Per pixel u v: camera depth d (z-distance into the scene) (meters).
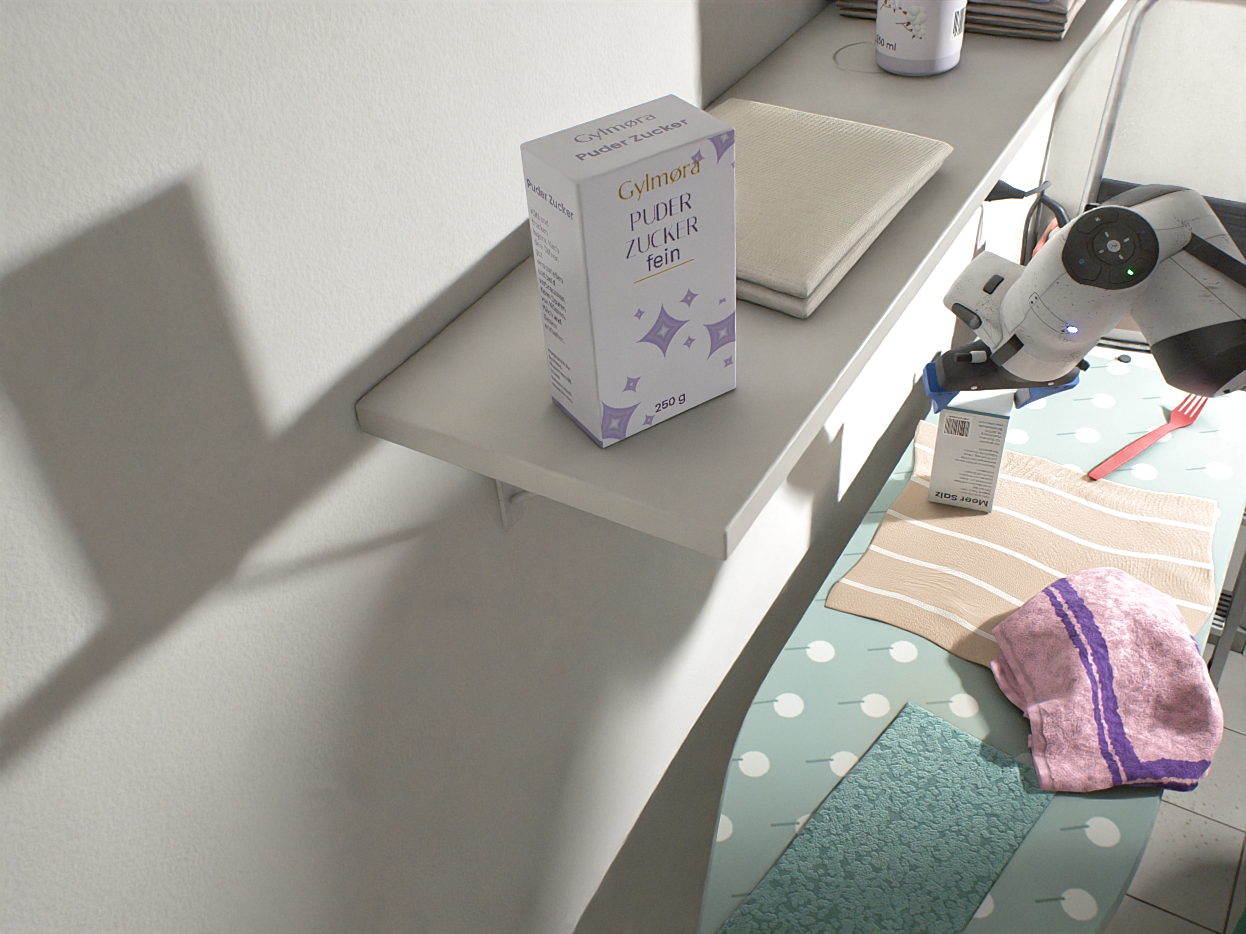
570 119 0.669
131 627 0.492
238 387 0.506
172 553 0.500
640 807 1.098
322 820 0.654
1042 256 0.969
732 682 1.235
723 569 1.110
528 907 0.937
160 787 0.534
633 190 0.467
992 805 1.035
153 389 0.467
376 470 0.606
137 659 0.500
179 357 0.473
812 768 1.079
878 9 0.816
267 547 0.551
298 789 0.626
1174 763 1.041
